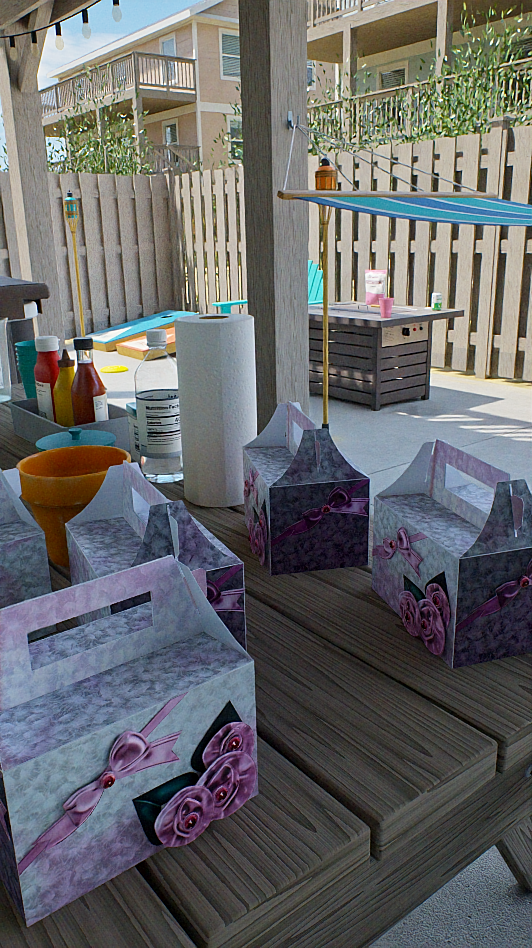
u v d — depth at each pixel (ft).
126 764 1.532
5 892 1.569
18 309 10.493
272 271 10.382
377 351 15.749
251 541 3.129
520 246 17.655
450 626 2.295
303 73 9.916
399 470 12.192
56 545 3.050
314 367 17.449
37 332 17.724
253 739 1.752
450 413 15.806
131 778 1.564
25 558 2.465
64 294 27.122
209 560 2.173
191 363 3.528
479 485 11.387
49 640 1.819
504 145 17.445
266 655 2.419
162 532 2.120
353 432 14.539
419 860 3.259
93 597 1.641
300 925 2.827
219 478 3.664
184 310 29.926
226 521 3.547
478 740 1.992
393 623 2.593
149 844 1.639
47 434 4.689
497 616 2.309
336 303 18.509
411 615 2.464
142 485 2.323
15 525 2.573
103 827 1.548
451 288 19.696
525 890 4.448
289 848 1.661
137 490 2.389
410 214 7.153
